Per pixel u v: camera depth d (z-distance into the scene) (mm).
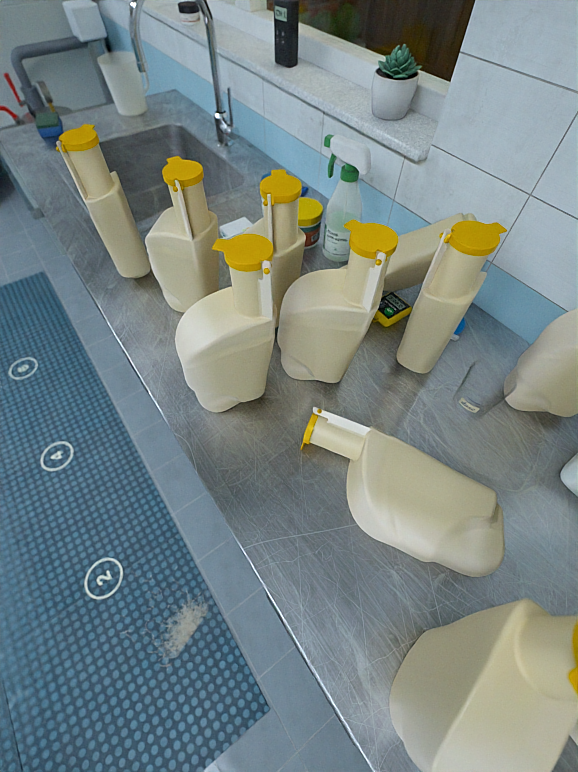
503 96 521
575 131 475
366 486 457
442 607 441
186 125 1163
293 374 611
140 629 1177
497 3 477
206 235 540
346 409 593
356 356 653
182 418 583
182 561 1287
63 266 2170
